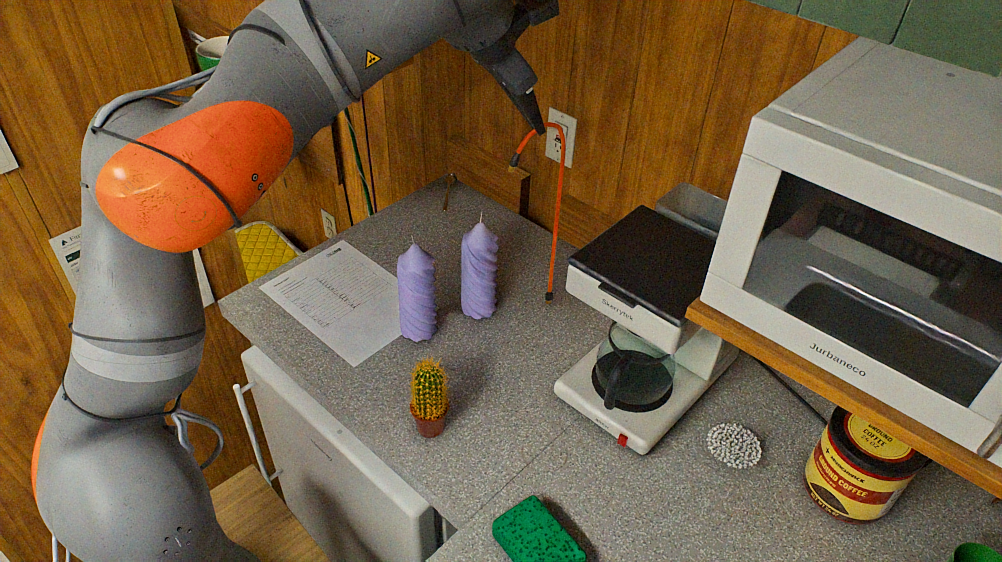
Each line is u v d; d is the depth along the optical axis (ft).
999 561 3.125
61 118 3.516
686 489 3.698
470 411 4.035
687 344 4.008
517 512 3.441
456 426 3.959
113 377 2.555
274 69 2.376
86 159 2.358
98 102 3.608
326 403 4.118
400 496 3.877
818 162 2.289
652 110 4.242
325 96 2.509
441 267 4.918
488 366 4.278
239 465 5.764
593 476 3.744
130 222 2.258
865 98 2.445
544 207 5.326
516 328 4.510
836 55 2.676
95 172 2.291
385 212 5.356
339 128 6.795
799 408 4.091
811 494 3.652
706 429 3.974
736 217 2.608
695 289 3.274
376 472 3.981
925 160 2.176
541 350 4.379
